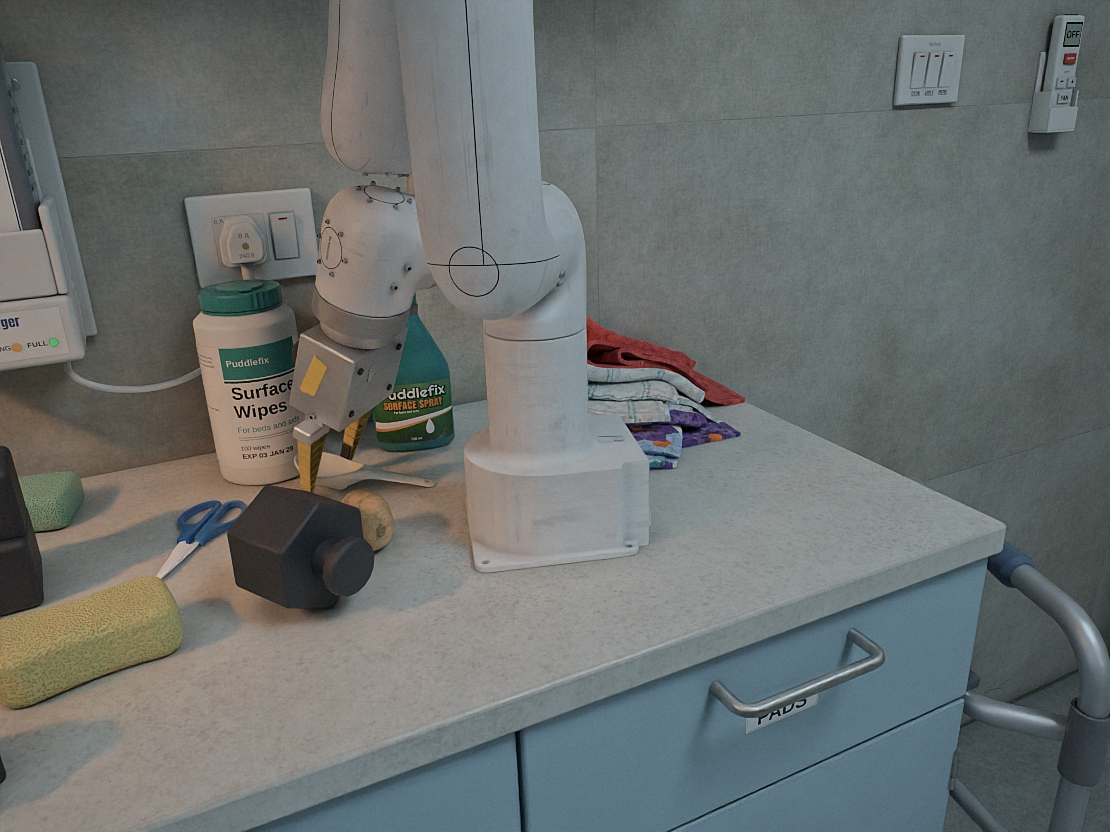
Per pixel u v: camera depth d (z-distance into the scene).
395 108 0.599
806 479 0.796
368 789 0.507
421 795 0.526
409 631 0.593
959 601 0.723
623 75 0.985
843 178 1.177
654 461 0.824
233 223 0.823
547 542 0.664
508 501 0.656
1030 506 1.626
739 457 0.847
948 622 0.725
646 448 0.833
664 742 0.611
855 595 0.645
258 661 0.566
